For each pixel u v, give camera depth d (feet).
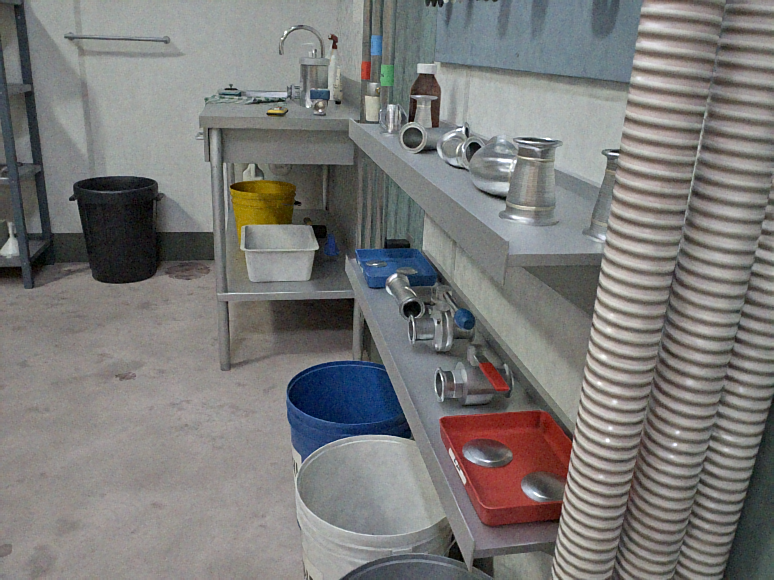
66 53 10.209
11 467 5.899
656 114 1.371
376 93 5.874
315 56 8.133
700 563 1.844
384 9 5.209
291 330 9.054
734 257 1.472
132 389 7.333
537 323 3.284
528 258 1.899
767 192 1.444
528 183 2.196
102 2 10.065
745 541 1.871
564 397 3.008
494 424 2.917
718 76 1.412
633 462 1.671
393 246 5.849
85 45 10.223
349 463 4.524
